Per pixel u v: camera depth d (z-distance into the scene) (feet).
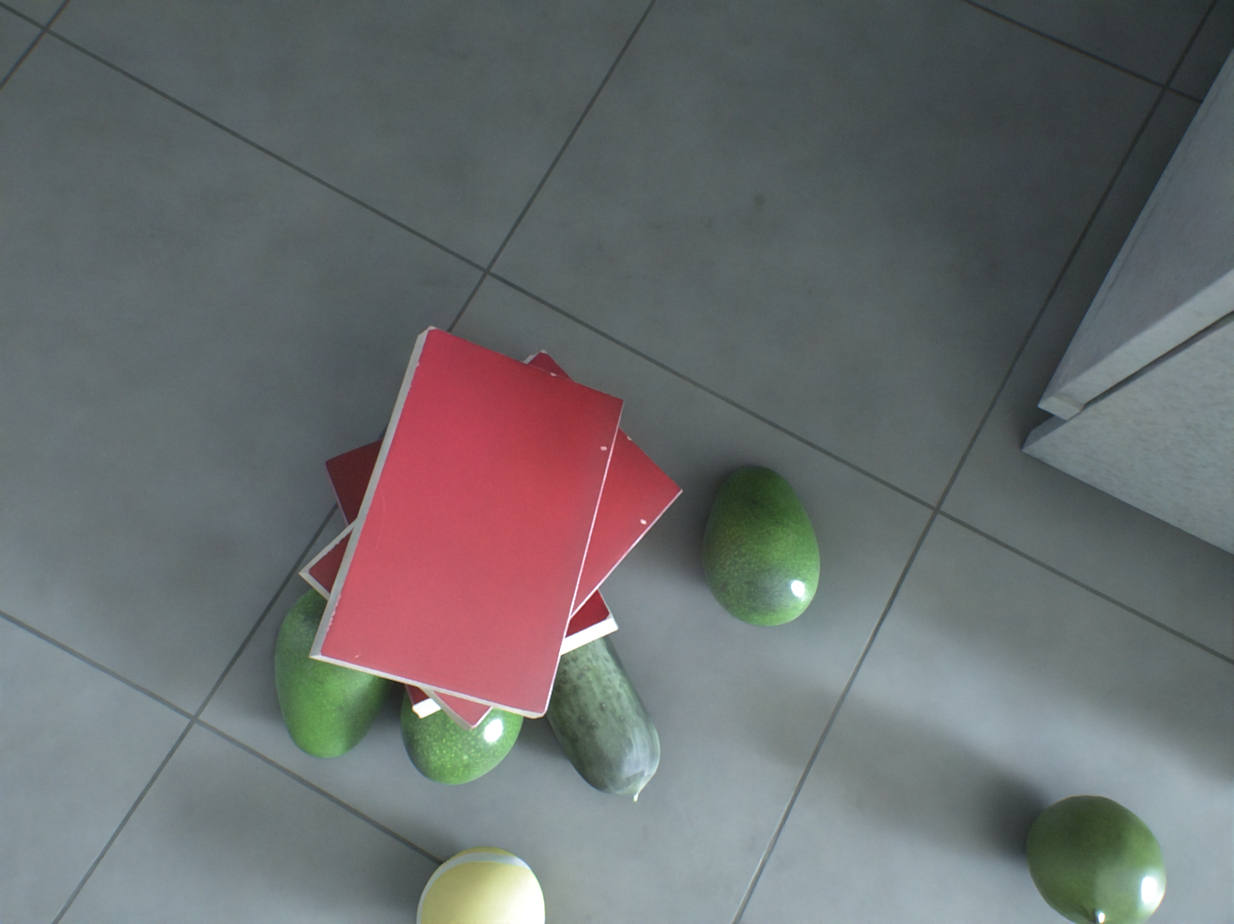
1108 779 2.117
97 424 2.256
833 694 2.145
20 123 2.406
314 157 2.401
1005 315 2.333
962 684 2.153
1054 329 2.326
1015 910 2.061
